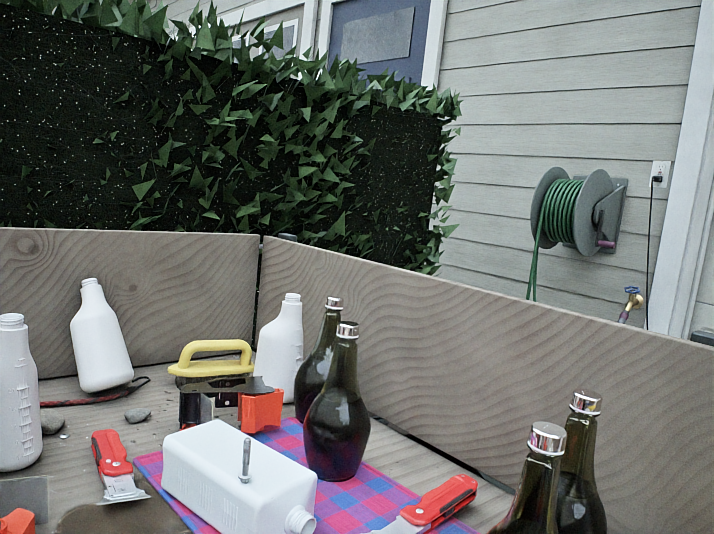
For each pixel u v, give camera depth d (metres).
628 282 2.174
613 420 0.613
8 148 1.145
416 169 2.056
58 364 0.927
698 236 2.054
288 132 1.594
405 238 2.079
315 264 1.026
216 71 1.427
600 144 2.244
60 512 0.576
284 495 0.545
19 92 1.139
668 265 2.035
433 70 2.855
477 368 0.754
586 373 0.636
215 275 1.107
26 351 0.632
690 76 1.956
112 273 0.962
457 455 0.783
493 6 2.618
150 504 0.611
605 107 2.223
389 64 3.131
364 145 1.853
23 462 0.634
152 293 1.021
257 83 1.529
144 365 1.048
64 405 0.828
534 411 0.689
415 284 0.838
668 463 0.568
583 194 1.959
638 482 0.592
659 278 2.061
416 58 2.975
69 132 1.223
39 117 1.175
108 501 0.589
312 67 1.571
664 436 0.571
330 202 1.789
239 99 1.501
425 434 0.829
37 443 0.653
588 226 2.039
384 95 1.891
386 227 2.004
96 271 0.942
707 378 0.539
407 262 2.123
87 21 1.211
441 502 0.634
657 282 2.067
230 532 0.550
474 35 2.702
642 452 0.589
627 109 2.156
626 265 2.176
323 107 1.704
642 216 2.126
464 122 2.764
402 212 2.048
